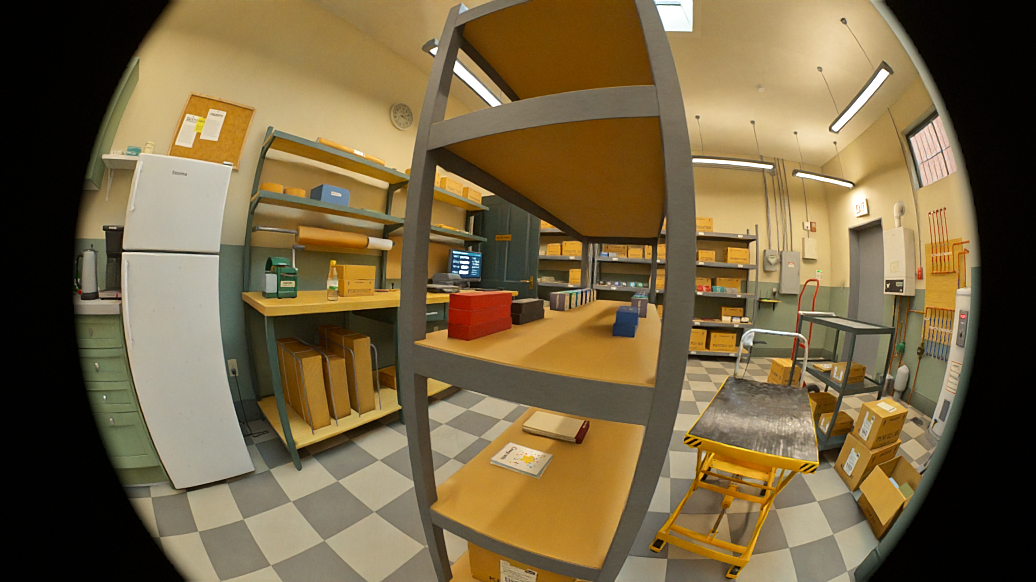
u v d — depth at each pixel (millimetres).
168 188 398
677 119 294
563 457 730
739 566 424
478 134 415
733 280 3483
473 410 2094
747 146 3198
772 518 634
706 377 2814
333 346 1575
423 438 483
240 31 600
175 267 491
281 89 1174
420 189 462
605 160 579
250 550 297
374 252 2292
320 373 1245
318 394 1217
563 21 473
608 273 4480
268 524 494
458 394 2378
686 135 291
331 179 1796
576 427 875
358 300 1430
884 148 1021
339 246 1765
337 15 1297
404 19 1600
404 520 861
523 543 399
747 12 1003
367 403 1529
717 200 3730
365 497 937
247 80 883
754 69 1641
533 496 554
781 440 518
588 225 1377
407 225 472
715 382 2623
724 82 2040
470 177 645
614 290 4440
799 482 775
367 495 955
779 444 504
